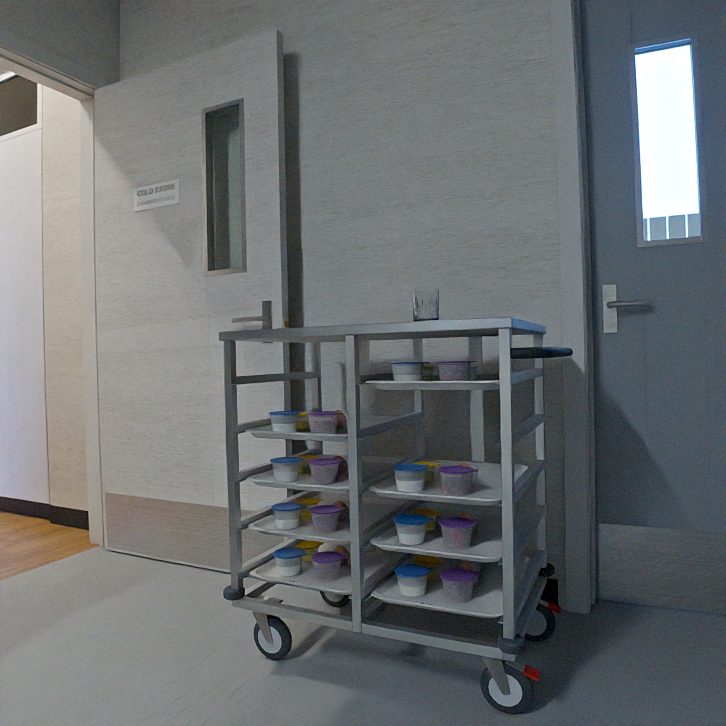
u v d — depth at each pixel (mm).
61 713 1358
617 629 1732
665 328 1842
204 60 2304
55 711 1366
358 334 1422
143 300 2461
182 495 2386
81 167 2694
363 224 2179
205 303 2316
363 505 1895
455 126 2020
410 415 1773
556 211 1881
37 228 3065
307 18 2269
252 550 2237
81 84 2527
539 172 1901
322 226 2254
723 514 1776
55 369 3015
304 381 2300
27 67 2336
